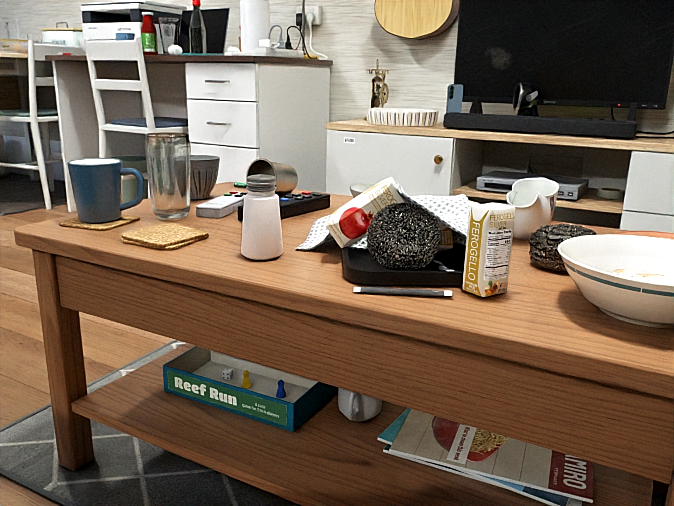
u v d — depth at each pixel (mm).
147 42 2558
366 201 775
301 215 1068
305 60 2510
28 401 1281
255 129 2315
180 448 903
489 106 2427
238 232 945
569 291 710
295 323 742
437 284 713
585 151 2251
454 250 846
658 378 520
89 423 1060
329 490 813
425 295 680
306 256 827
